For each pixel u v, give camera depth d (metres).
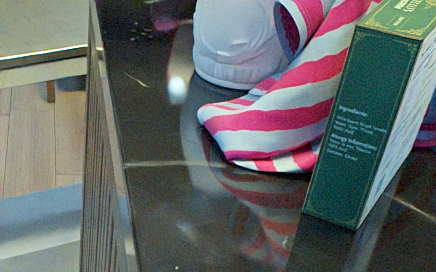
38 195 1.536
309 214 0.470
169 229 0.458
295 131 0.507
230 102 0.585
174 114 0.583
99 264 0.798
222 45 0.596
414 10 0.408
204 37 0.607
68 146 2.200
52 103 2.433
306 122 0.505
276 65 0.608
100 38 0.724
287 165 0.507
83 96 2.474
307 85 0.491
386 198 0.486
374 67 0.396
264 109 0.503
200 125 0.568
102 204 0.767
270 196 0.488
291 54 0.577
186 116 0.580
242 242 0.447
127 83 0.629
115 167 0.568
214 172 0.512
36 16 1.179
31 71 1.077
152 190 0.493
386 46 0.386
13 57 1.049
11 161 2.129
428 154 0.533
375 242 0.447
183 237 0.451
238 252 0.439
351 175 0.437
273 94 0.502
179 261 0.432
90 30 0.918
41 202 1.515
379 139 0.415
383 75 0.395
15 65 1.059
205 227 0.459
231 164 0.521
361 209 0.445
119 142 0.550
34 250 1.384
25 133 2.265
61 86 2.537
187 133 0.558
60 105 2.420
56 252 1.409
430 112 0.567
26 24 1.151
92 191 0.927
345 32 0.479
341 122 0.424
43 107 2.409
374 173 0.428
